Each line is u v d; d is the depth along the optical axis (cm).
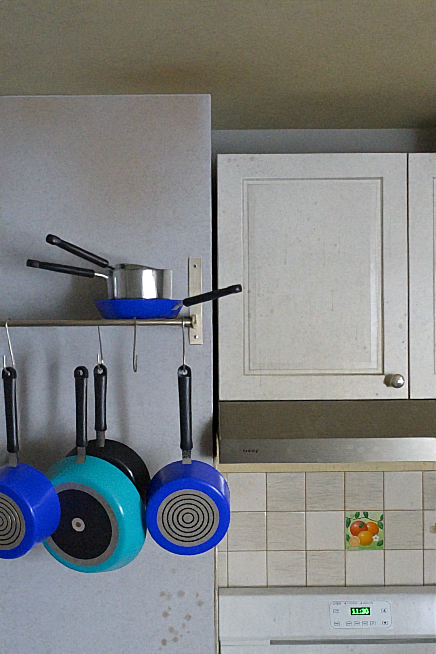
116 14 140.5
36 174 190.1
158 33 150.0
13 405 162.5
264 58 164.9
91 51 159.8
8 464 165.1
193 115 190.3
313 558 226.9
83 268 172.7
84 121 190.1
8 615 190.7
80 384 163.0
